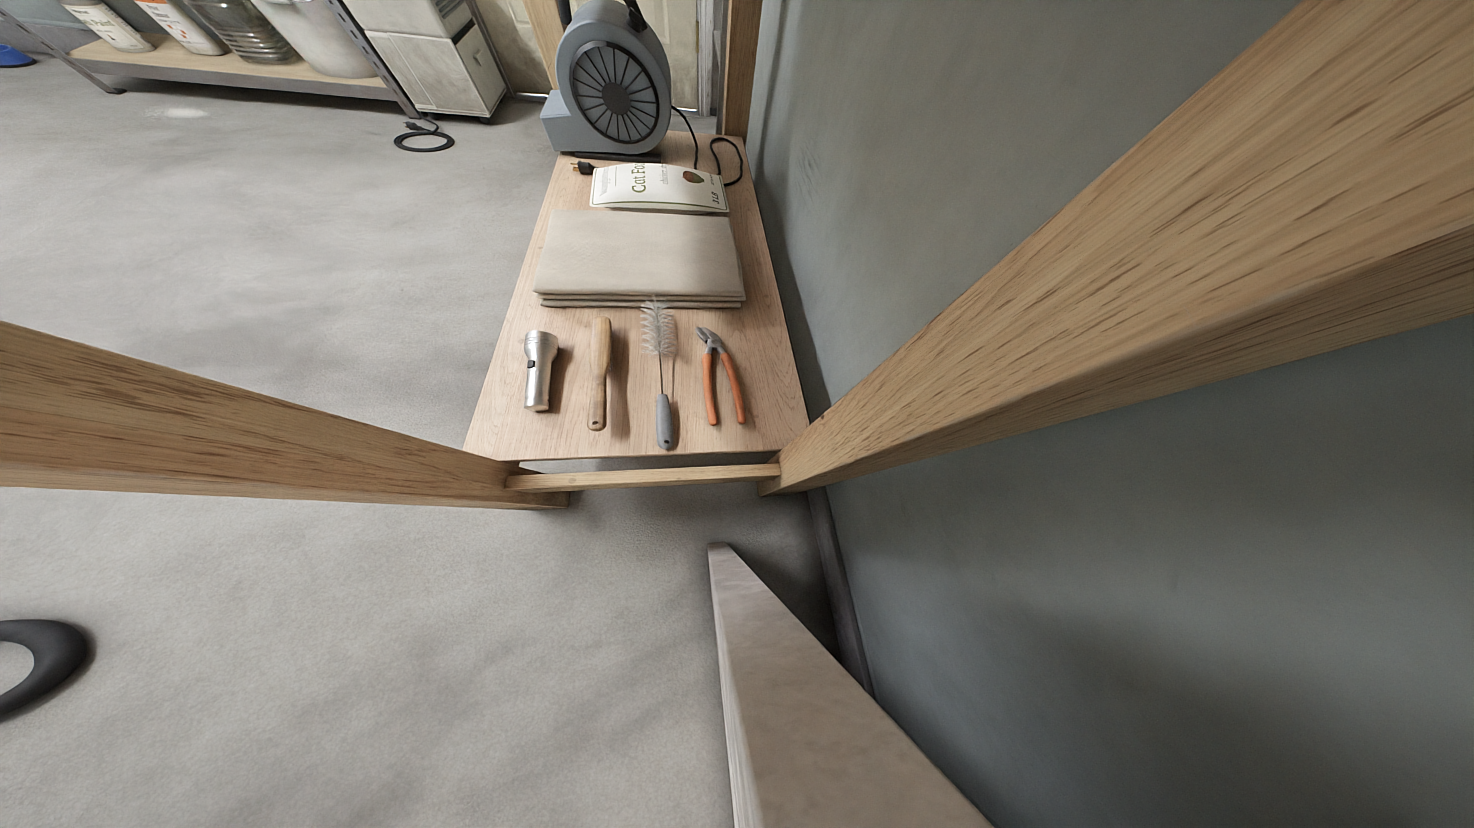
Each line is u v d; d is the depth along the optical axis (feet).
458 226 3.226
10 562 1.646
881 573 1.422
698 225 2.104
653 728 1.591
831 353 1.827
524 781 1.462
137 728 1.421
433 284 2.827
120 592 1.633
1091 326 0.316
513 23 4.027
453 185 3.542
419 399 2.298
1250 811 0.470
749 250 2.274
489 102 4.092
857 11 1.391
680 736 1.587
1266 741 0.454
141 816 1.309
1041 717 0.762
